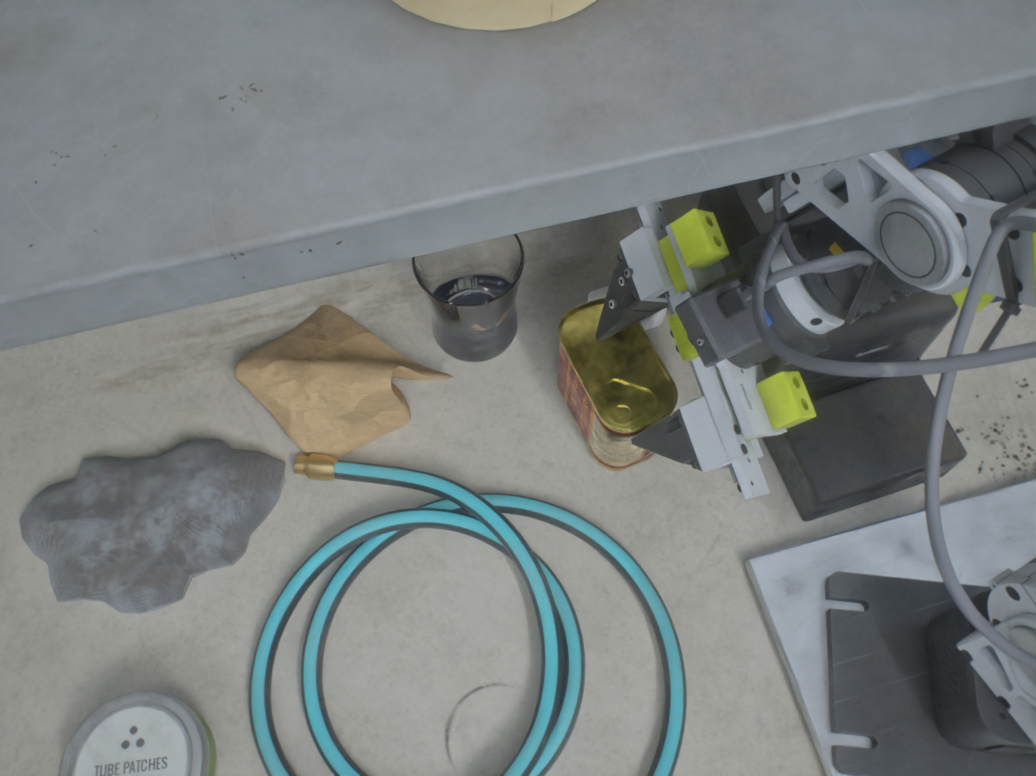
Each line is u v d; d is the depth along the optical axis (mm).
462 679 613
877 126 347
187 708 572
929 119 352
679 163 334
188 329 733
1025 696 494
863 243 432
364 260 335
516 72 344
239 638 626
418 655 620
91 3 362
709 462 545
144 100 339
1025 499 653
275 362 669
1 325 313
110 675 615
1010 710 515
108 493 646
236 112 336
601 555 650
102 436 692
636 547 652
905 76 342
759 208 628
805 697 595
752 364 543
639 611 632
